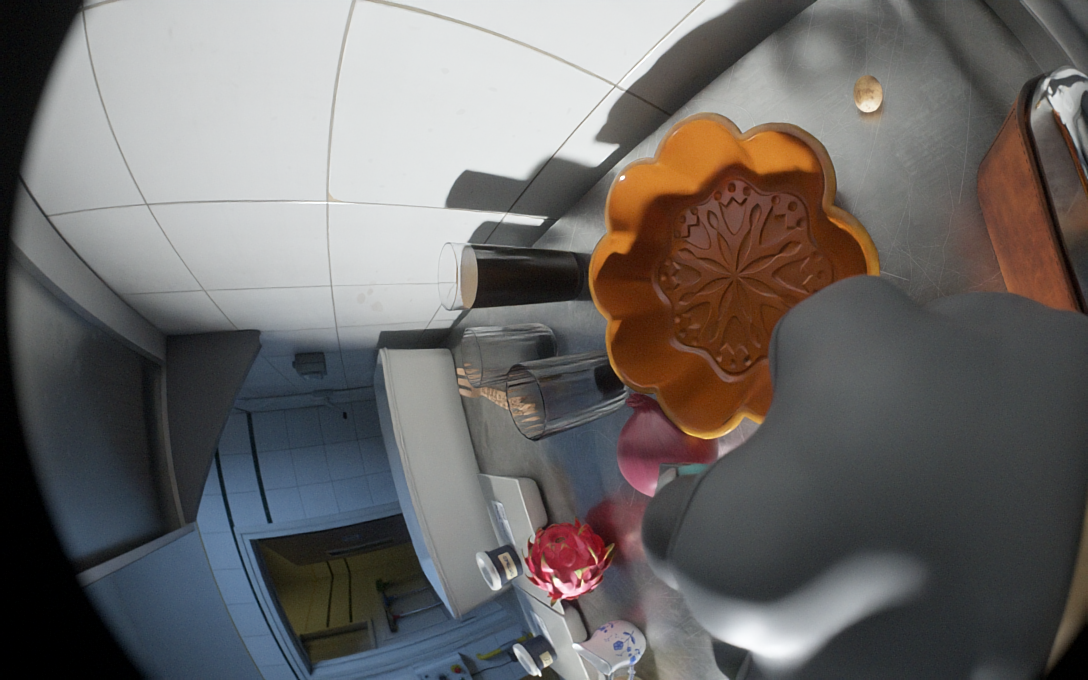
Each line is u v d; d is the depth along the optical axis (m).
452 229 0.375
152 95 0.065
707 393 0.224
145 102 0.063
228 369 0.353
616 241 0.252
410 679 0.948
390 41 0.146
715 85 0.229
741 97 0.214
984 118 0.091
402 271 0.428
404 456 0.548
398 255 0.386
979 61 0.082
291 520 1.049
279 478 1.101
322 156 0.202
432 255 0.416
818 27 0.159
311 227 0.270
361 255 0.354
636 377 0.239
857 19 0.136
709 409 0.211
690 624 0.248
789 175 0.182
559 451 0.407
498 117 0.242
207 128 0.118
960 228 0.115
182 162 0.121
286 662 0.587
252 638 0.542
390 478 1.496
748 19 0.192
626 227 0.252
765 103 0.201
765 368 0.204
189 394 0.285
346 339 0.607
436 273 0.468
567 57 0.205
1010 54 0.062
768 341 0.206
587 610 0.383
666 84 0.252
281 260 0.292
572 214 0.369
